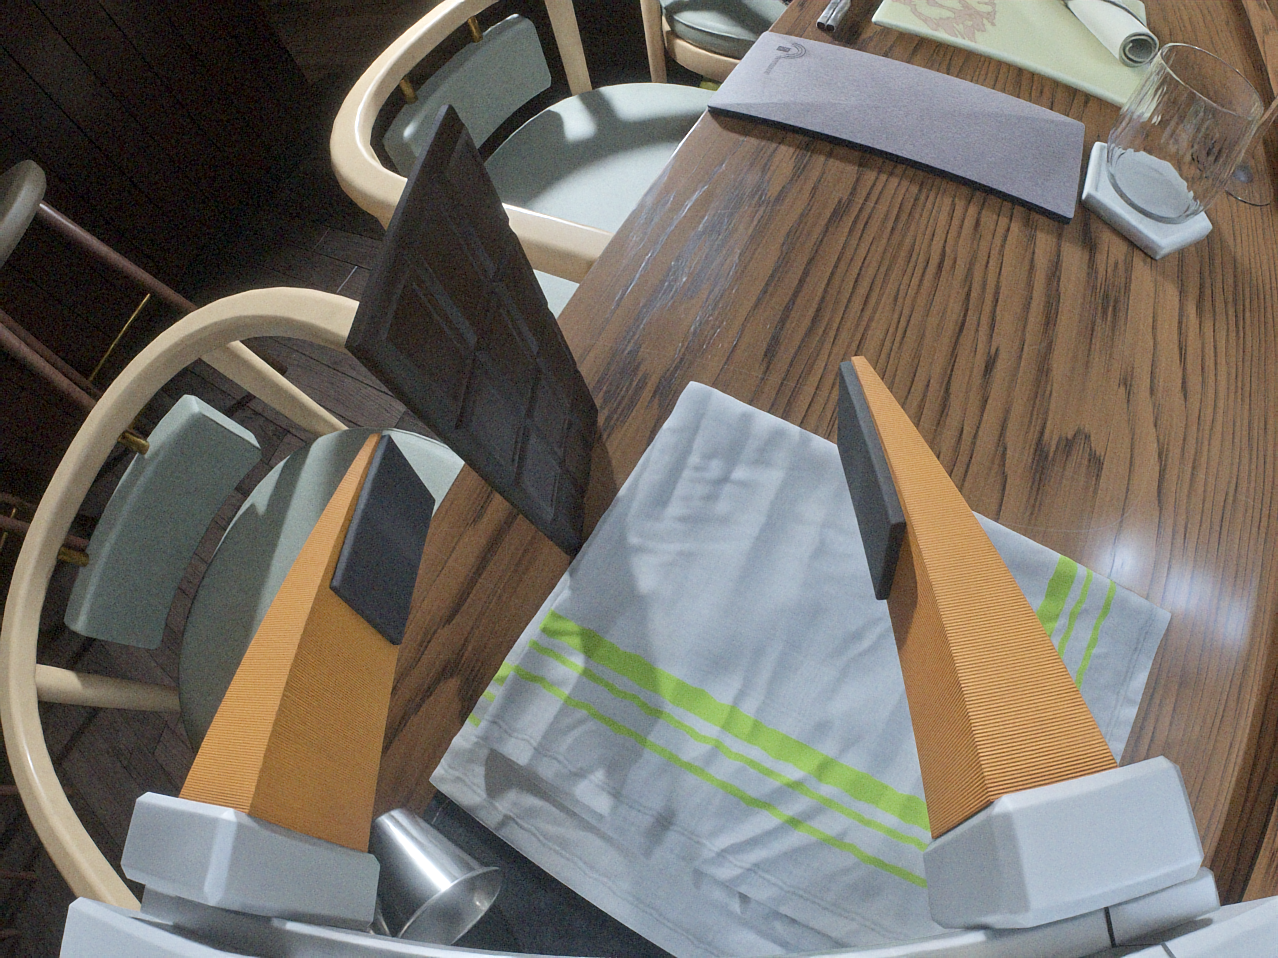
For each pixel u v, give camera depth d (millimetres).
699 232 322
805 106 341
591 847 220
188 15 1065
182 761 1036
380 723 92
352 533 91
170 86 1134
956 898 54
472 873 191
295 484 678
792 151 336
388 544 100
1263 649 202
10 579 1217
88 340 1242
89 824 1009
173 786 1019
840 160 329
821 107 339
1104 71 321
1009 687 55
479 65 699
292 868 63
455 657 261
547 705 240
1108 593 219
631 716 233
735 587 250
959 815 57
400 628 100
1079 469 247
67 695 465
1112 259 282
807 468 261
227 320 487
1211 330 258
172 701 617
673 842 215
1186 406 247
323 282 1418
